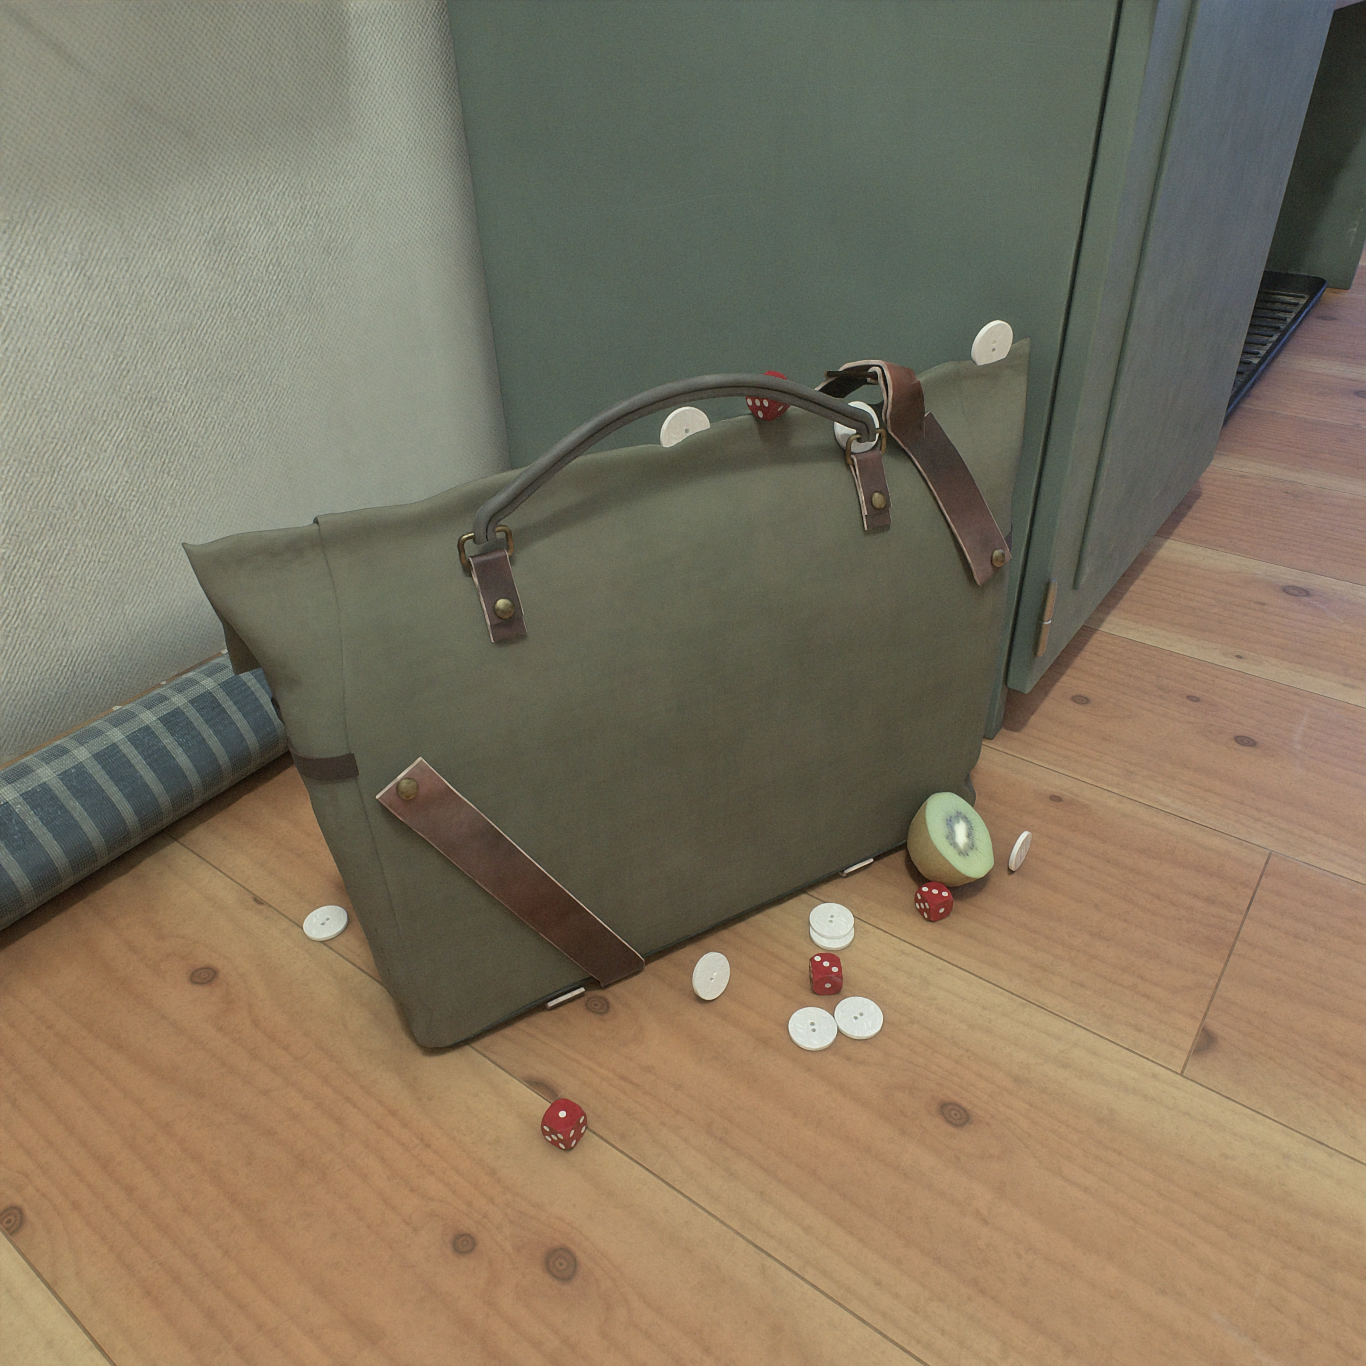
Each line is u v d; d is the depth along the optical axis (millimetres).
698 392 456
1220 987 567
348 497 818
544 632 466
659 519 485
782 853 599
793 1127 508
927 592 559
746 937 607
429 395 850
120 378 651
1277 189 827
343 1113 523
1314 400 1259
